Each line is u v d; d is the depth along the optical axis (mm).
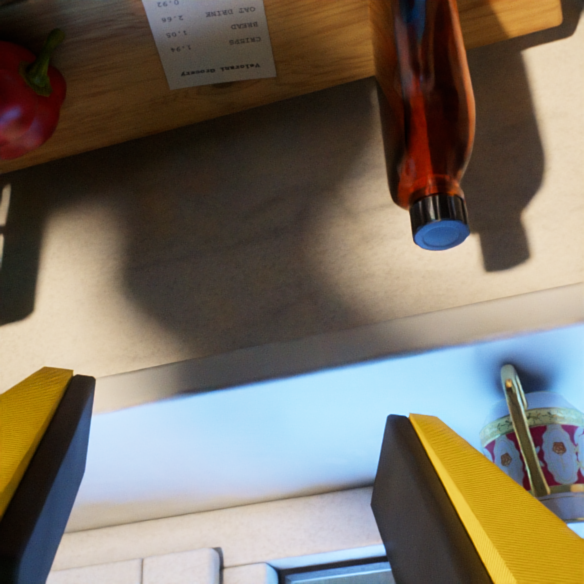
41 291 780
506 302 596
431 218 528
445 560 63
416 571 69
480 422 692
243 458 734
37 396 75
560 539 63
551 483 591
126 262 766
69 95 738
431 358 605
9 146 685
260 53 707
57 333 753
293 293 699
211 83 730
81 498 793
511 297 597
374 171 729
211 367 643
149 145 820
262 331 692
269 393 639
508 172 689
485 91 731
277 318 694
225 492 795
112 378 666
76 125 766
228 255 736
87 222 800
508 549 60
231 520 817
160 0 662
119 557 834
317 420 679
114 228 787
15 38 687
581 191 663
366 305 675
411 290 669
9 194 847
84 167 833
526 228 663
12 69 658
